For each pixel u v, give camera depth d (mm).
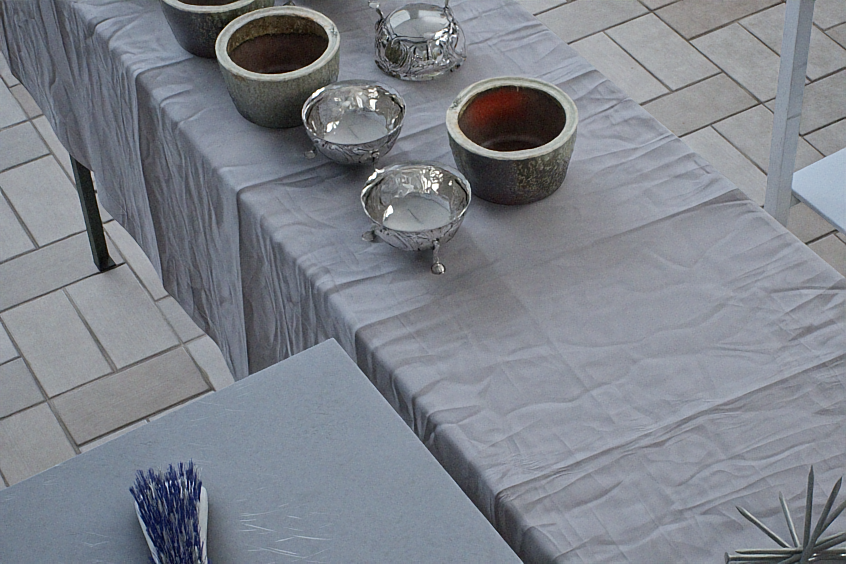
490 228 2185
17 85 3732
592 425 1947
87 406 3062
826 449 1909
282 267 2210
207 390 3080
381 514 1835
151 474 1832
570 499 1874
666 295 2088
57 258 3337
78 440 3007
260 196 2239
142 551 1813
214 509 1849
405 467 1879
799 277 2097
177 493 1812
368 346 2050
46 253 3348
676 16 3805
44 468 2965
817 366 1996
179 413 1948
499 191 2189
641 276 2113
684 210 2193
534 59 2426
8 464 2975
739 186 3402
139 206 2710
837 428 1930
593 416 1957
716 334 2039
